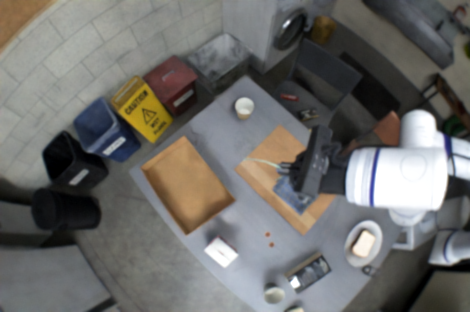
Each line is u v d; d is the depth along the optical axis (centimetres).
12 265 44.9
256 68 191.0
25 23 60.6
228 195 77.8
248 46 176.3
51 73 93.8
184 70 151.4
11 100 77.3
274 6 119.8
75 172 115.2
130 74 148.1
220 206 75.9
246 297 57.7
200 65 185.0
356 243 61.2
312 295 55.1
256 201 76.5
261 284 60.2
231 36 176.3
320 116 121.4
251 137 88.8
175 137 90.1
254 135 89.1
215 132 90.5
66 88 109.5
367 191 23.6
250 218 73.5
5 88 70.1
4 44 56.2
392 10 131.3
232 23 170.0
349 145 111.9
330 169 30.8
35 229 104.7
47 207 87.1
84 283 89.0
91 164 129.3
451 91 125.3
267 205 75.5
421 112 29.9
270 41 149.6
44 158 109.8
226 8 160.6
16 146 94.9
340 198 74.0
